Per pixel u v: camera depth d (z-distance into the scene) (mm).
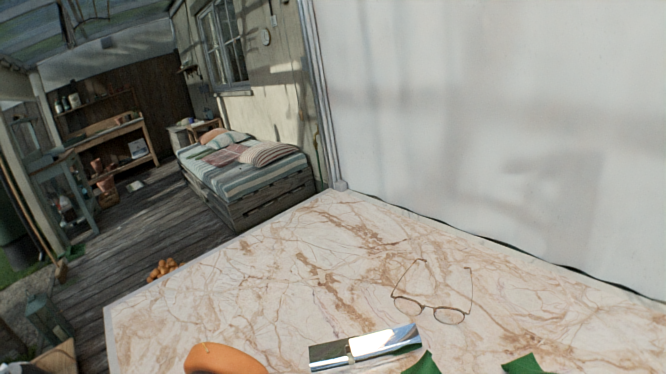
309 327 463
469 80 485
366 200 830
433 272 535
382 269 568
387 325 444
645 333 283
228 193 1995
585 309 367
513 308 417
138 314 515
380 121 698
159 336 461
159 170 4120
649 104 268
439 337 404
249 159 2253
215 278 607
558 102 381
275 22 2001
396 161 720
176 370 394
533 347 343
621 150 328
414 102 601
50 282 1778
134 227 2507
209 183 2264
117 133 3698
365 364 374
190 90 4594
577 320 356
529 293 434
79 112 3549
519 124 454
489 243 577
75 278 1818
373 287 528
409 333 389
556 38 342
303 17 693
